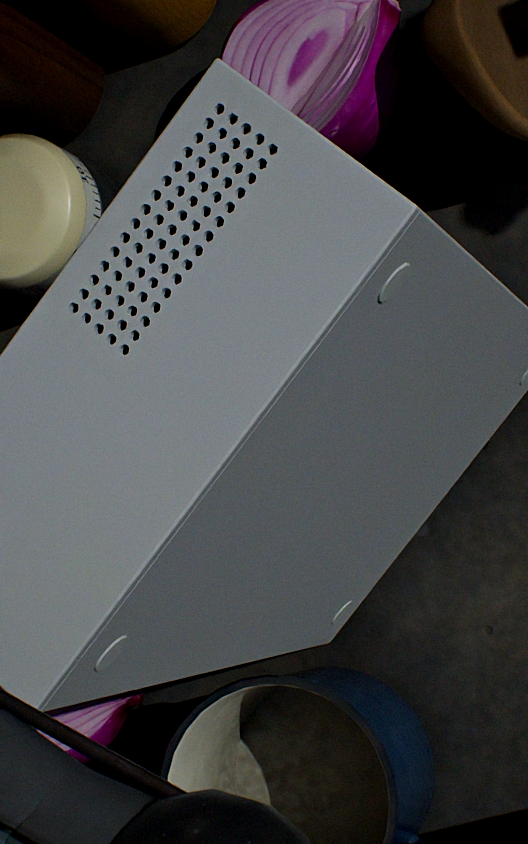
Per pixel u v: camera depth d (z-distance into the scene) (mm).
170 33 672
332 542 535
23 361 399
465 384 538
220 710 606
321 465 457
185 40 683
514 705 633
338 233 378
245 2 682
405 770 590
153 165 392
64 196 636
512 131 586
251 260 383
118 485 390
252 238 384
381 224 375
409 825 601
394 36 620
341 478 486
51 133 684
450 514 645
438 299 441
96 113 699
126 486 389
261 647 554
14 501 397
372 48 608
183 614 444
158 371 388
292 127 382
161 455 387
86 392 393
